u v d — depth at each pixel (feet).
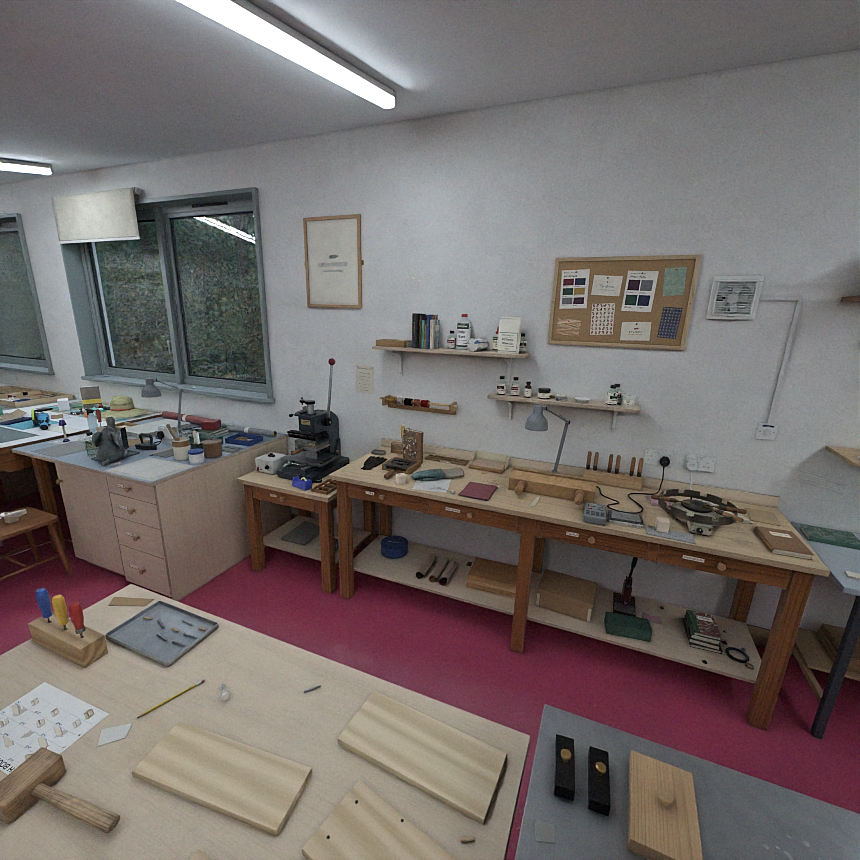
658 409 8.139
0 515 9.326
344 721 3.910
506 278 8.636
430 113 8.274
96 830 3.054
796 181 6.637
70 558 10.747
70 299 14.076
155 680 4.290
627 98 7.197
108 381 13.995
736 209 6.995
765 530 6.637
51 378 15.557
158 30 4.812
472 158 8.347
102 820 3.009
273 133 9.258
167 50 5.293
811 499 7.544
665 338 7.782
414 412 10.167
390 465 8.935
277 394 11.653
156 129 8.621
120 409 12.959
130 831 3.053
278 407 11.749
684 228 7.320
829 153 6.423
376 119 8.528
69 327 14.447
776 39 5.651
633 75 6.723
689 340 7.680
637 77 6.815
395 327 9.832
